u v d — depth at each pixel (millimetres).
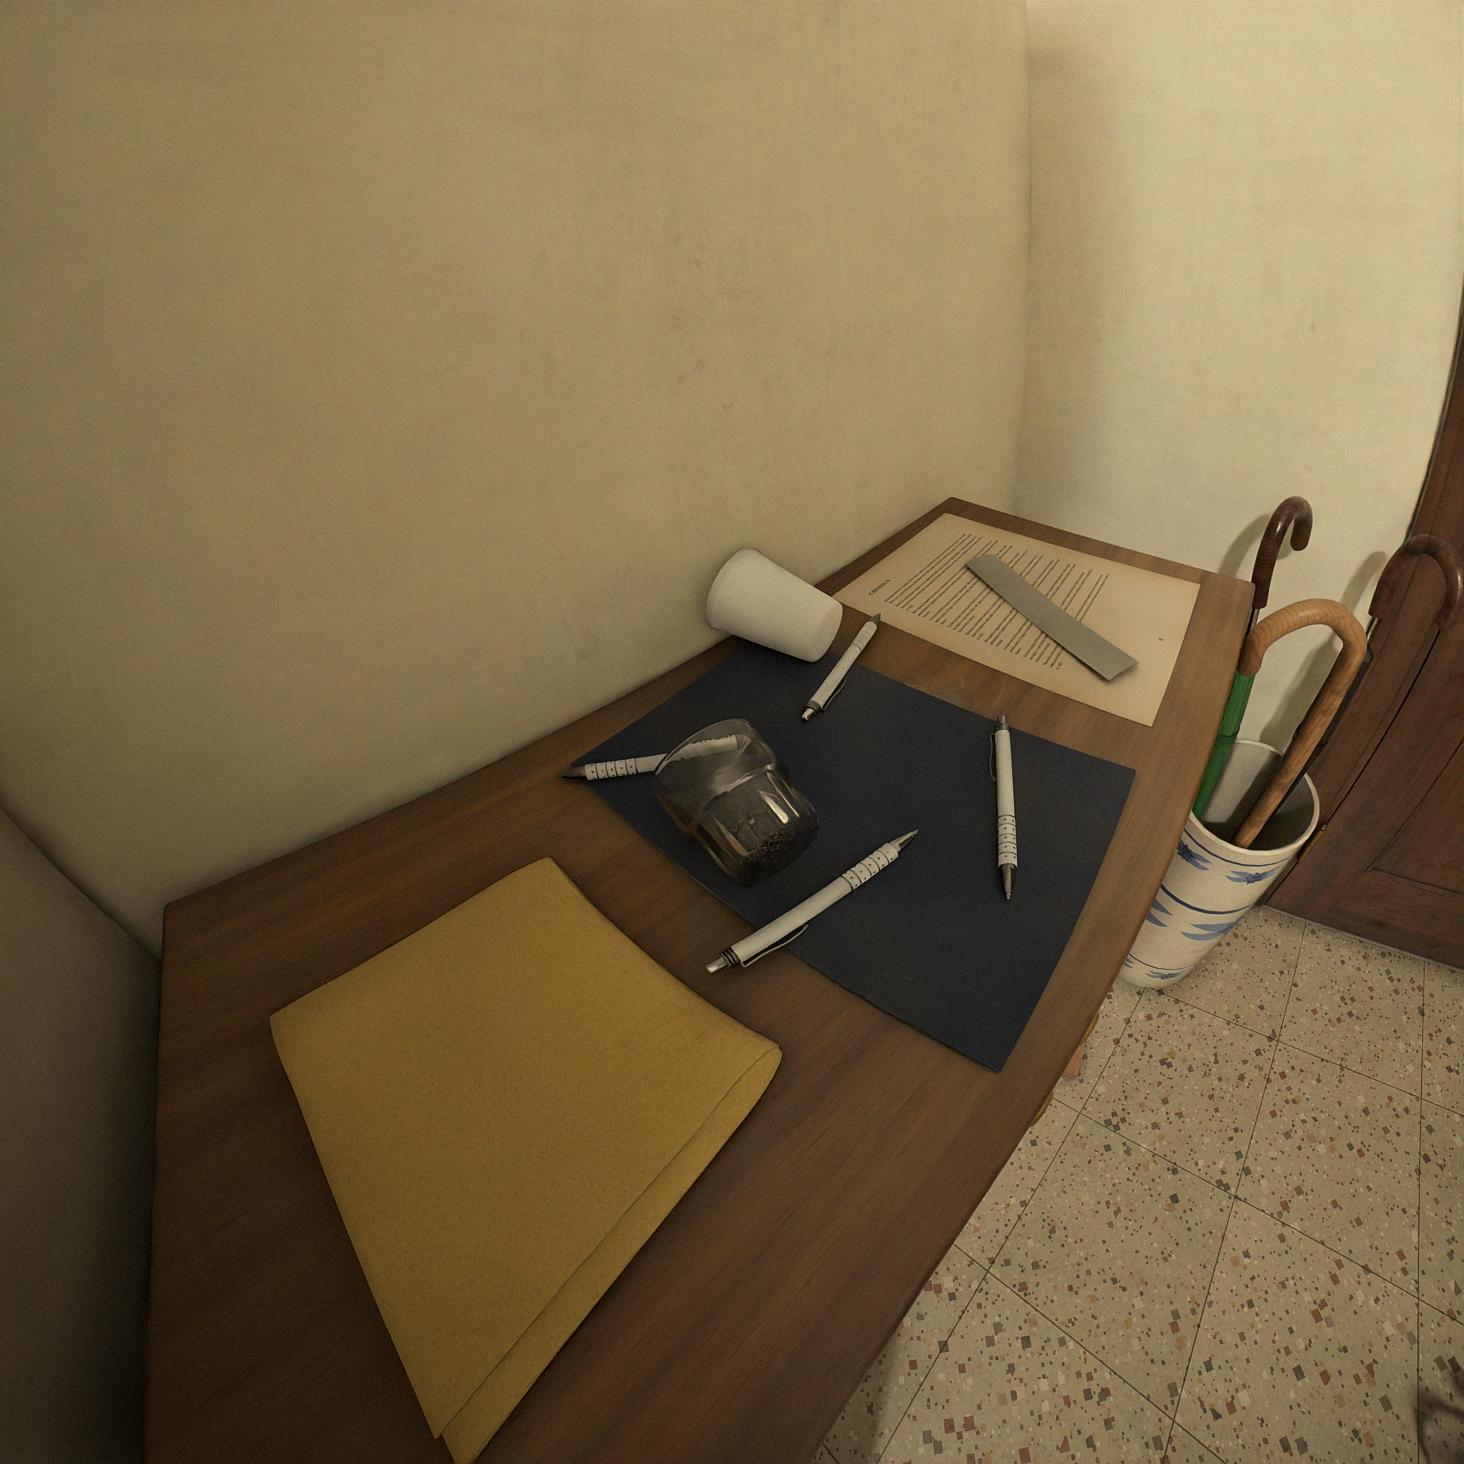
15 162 109
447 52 258
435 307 283
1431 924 455
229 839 185
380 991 142
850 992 189
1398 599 525
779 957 207
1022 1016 166
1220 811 673
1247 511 676
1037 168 791
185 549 187
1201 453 711
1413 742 516
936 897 237
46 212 124
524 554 342
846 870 257
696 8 369
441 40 254
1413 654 513
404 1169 76
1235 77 582
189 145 171
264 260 210
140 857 142
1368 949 515
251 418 213
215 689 194
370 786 260
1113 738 337
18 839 91
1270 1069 396
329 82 216
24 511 123
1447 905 442
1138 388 758
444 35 254
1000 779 305
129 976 103
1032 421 880
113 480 159
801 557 549
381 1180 70
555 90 311
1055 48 727
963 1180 100
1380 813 542
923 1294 218
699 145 395
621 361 379
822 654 438
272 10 184
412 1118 95
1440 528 488
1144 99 666
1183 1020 517
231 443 206
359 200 242
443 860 234
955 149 641
